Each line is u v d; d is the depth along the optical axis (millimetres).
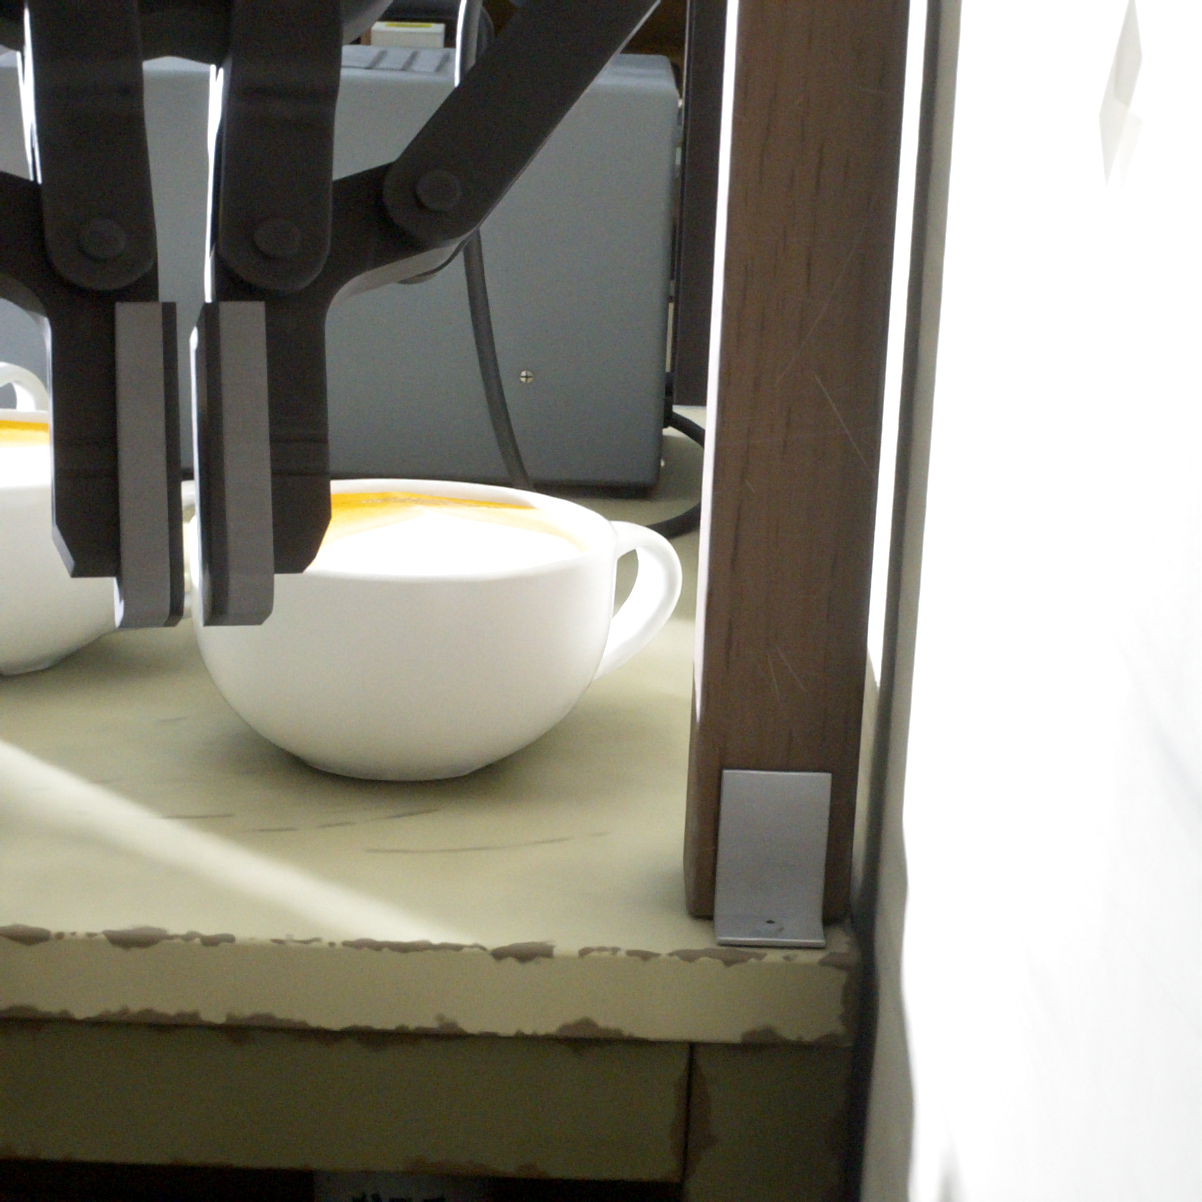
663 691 874
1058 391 465
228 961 680
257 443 342
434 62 1115
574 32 354
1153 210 392
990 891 517
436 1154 699
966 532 567
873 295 655
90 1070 692
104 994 682
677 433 1221
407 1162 700
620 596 974
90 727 823
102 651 893
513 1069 693
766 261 653
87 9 338
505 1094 694
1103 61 434
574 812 769
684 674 892
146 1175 1355
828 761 687
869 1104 695
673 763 811
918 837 623
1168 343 380
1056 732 455
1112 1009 399
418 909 700
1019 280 511
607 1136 698
